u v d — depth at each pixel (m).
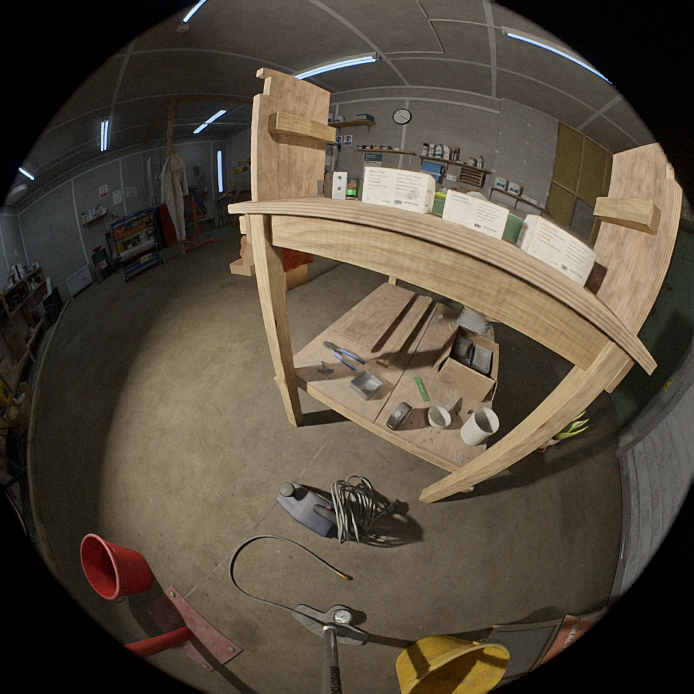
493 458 0.327
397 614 0.284
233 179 3.912
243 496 0.582
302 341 1.231
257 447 0.739
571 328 0.156
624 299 0.096
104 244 2.063
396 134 1.966
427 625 0.227
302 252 0.579
